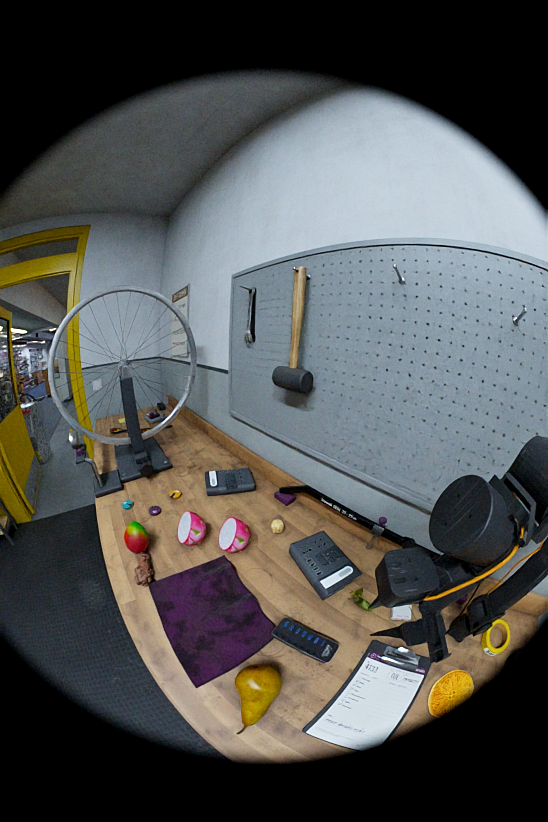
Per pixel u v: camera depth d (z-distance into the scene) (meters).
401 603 0.097
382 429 0.406
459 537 0.082
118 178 0.469
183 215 0.942
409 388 0.345
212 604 0.306
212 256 0.766
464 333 0.235
